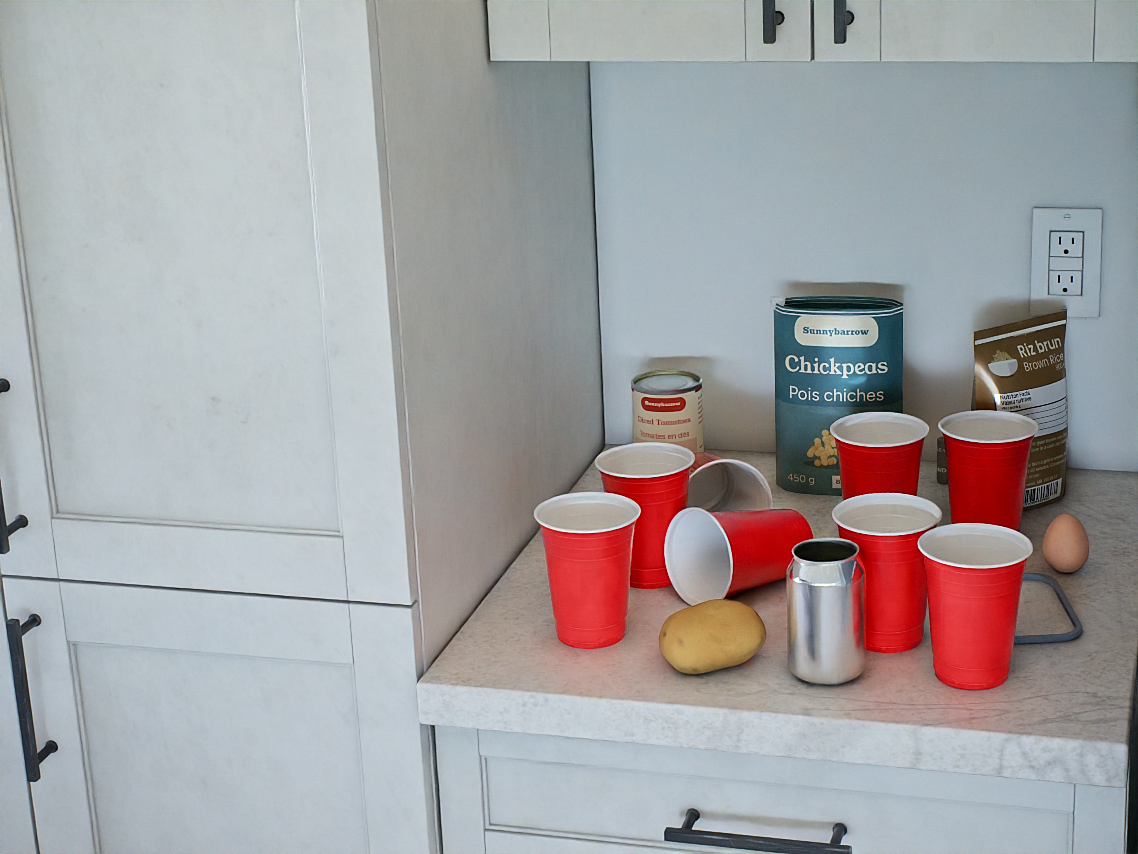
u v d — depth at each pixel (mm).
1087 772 1759
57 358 1927
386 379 1836
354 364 1840
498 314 2088
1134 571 2067
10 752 2071
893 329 2234
